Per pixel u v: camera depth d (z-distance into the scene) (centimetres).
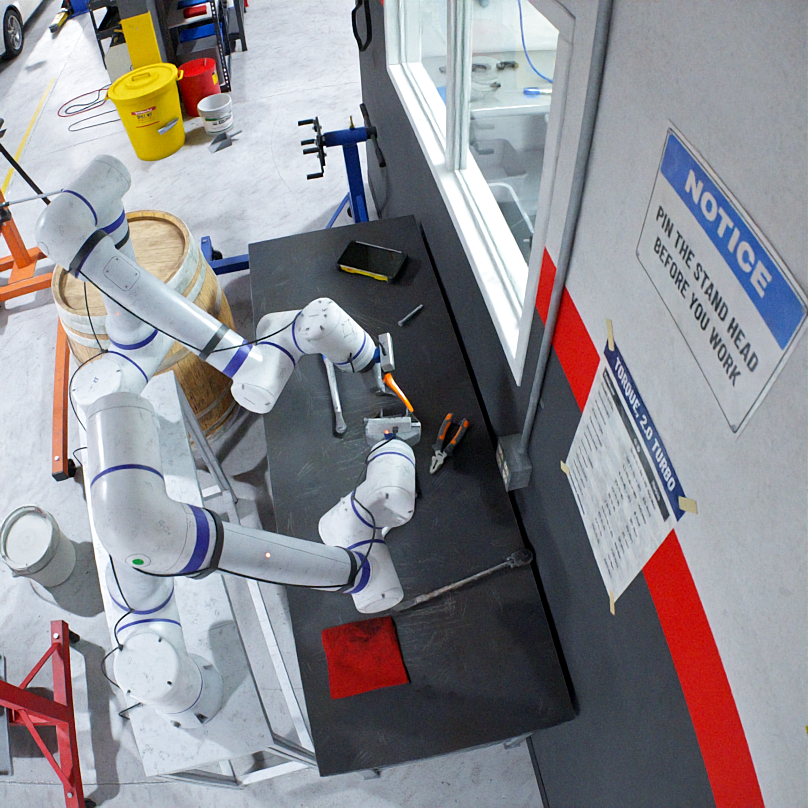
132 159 428.8
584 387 113.5
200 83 432.4
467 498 178.0
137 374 176.6
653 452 90.2
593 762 139.9
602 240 93.3
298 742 221.7
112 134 453.1
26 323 342.5
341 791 211.0
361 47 269.9
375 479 133.5
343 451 187.0
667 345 80.5
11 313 348.0
